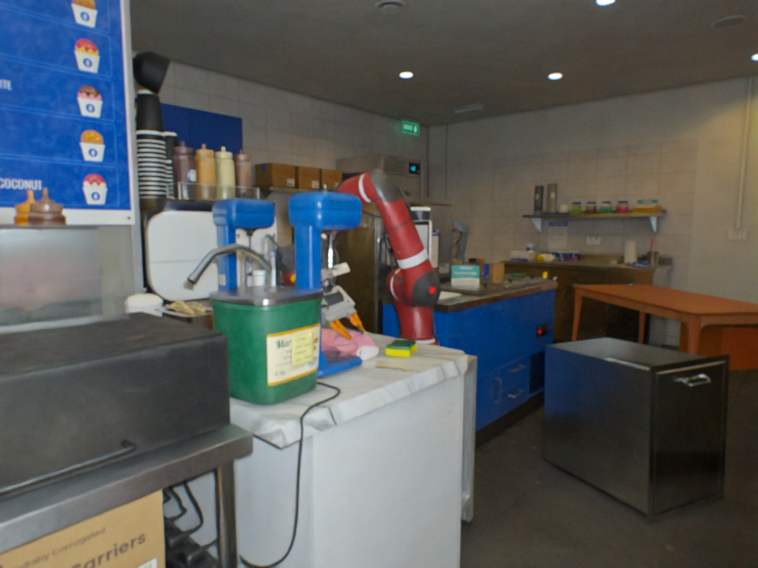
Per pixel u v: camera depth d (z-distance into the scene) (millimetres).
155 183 1601
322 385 1126
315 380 1093
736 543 1995
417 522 1297
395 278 1832
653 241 4940
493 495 2346
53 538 765
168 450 854
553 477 2515
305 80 4535
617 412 2268
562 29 3344
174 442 847
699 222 4670
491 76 4398
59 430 713
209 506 1301
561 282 4948
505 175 5935
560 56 3876
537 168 5667
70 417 722
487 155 6070
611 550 1950
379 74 4349
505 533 2056
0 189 1183
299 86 4731
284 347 995
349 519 1093
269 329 967
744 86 4366
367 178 1626
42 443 698
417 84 4653
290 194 4976
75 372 723
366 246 2760
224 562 941
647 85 4665
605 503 2280
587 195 5325
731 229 4511
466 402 2055
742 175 4413
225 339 906
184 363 850
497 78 4457
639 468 2176
